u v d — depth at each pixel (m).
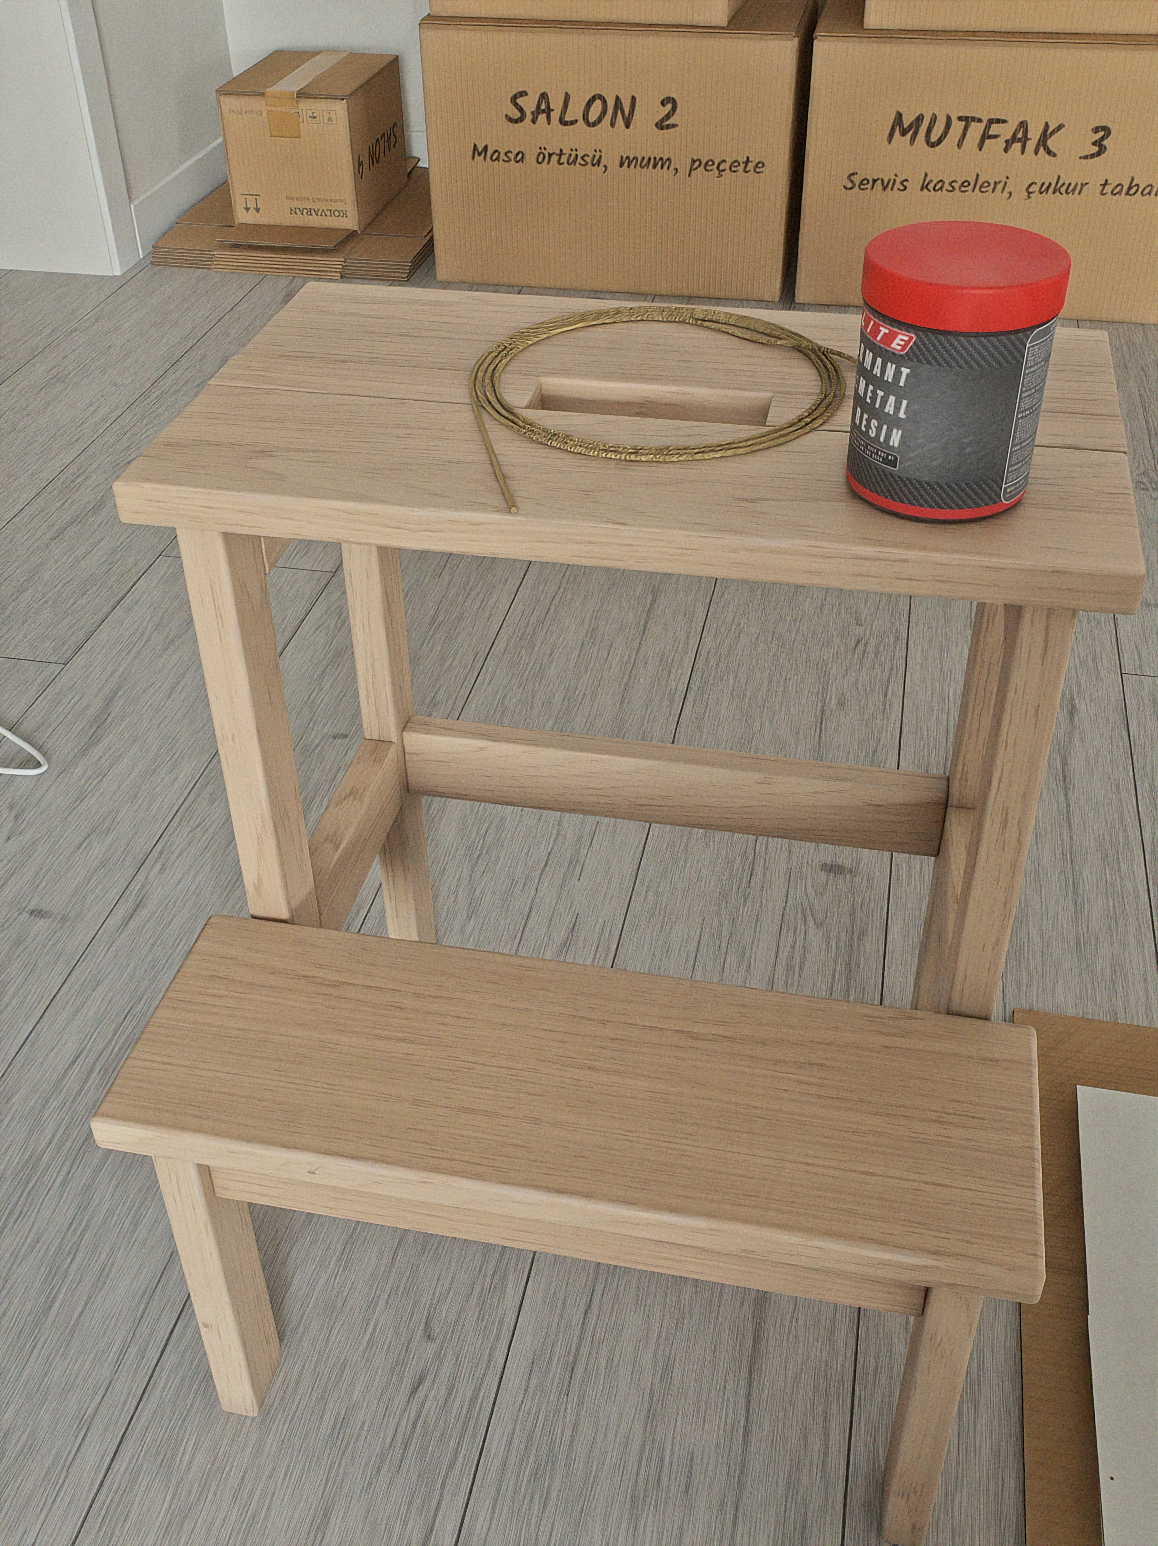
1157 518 1.649
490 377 0.728
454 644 1.472
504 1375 0.866
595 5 1.998
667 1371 0.867
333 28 2.532
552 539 0.623
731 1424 0.841
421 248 2.282
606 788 0.959
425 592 1.550
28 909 1.182
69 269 2.301
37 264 2.307
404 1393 0.858
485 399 0.707
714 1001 0.749
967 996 0.737
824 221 2.085
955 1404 0.705
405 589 1.555
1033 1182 0.662
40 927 1.165
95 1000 1.103
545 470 0.654
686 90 2.023
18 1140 1.004
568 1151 0.679
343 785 0.923
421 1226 0.726
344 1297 0.907
